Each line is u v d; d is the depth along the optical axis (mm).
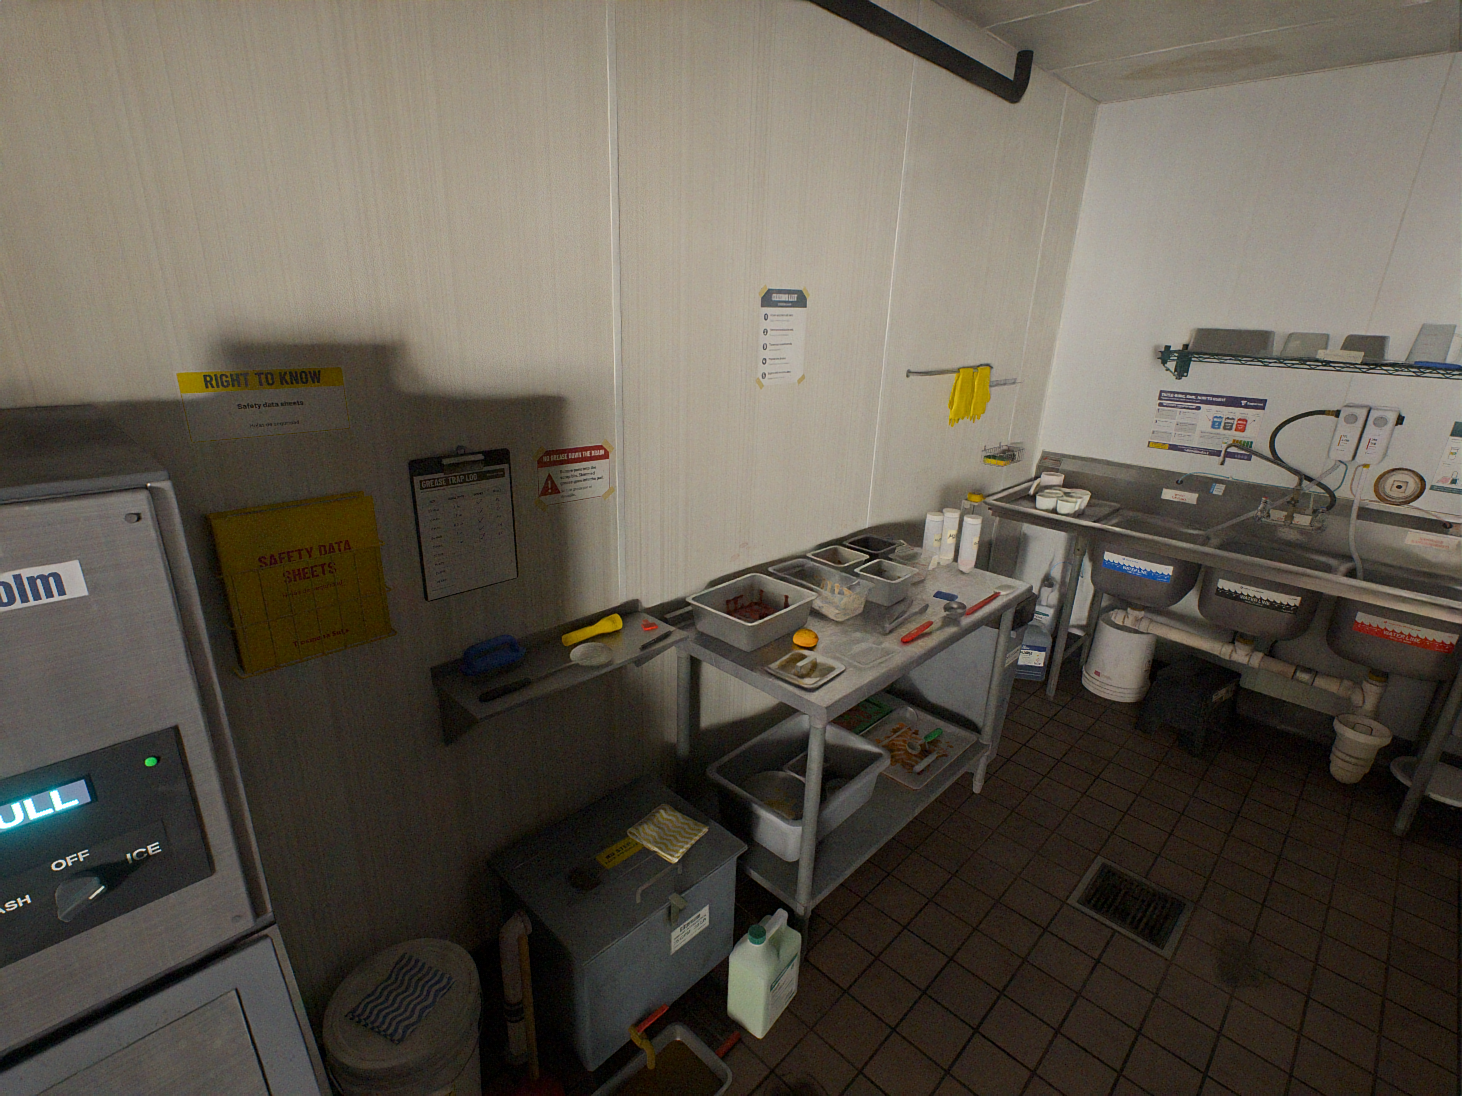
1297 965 2140
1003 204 2952
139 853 764
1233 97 3008
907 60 2279
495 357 1549
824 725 1795
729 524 2240
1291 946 2205
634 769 2216
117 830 745
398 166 1320
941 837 2608
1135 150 3289
